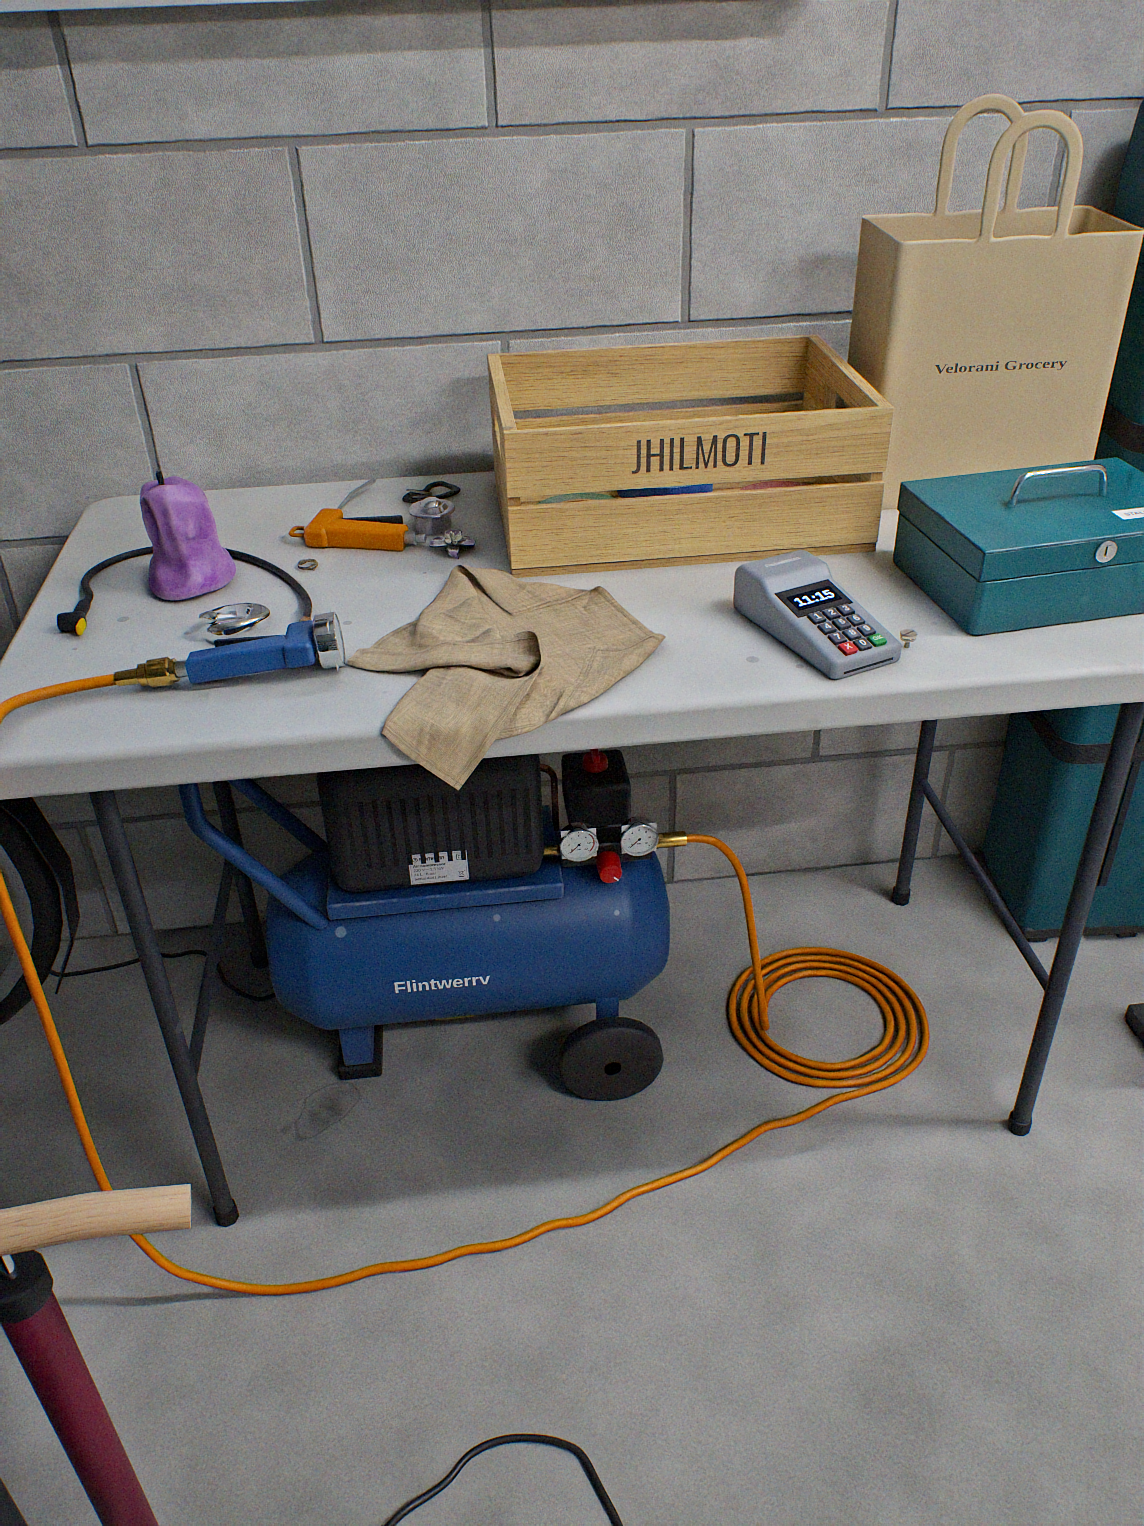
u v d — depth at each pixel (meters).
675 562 1.323
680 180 1.432
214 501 1.515
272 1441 1.297
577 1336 1.384
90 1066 1.737
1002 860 1.925
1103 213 1.366
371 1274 1.449
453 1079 1.699
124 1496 0.982
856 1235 1.481
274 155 1.370
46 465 1.533
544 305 1.494
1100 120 1.448
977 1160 1.565
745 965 1.869
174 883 1.918
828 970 1.840
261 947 1.875
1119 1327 1.375
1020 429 1.394
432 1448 1.286
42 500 1.557
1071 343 1.343
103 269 1.415
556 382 1.469
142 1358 1.377
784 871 2.047
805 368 1.494
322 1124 1.641
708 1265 1.453
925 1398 1.315
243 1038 1.773
